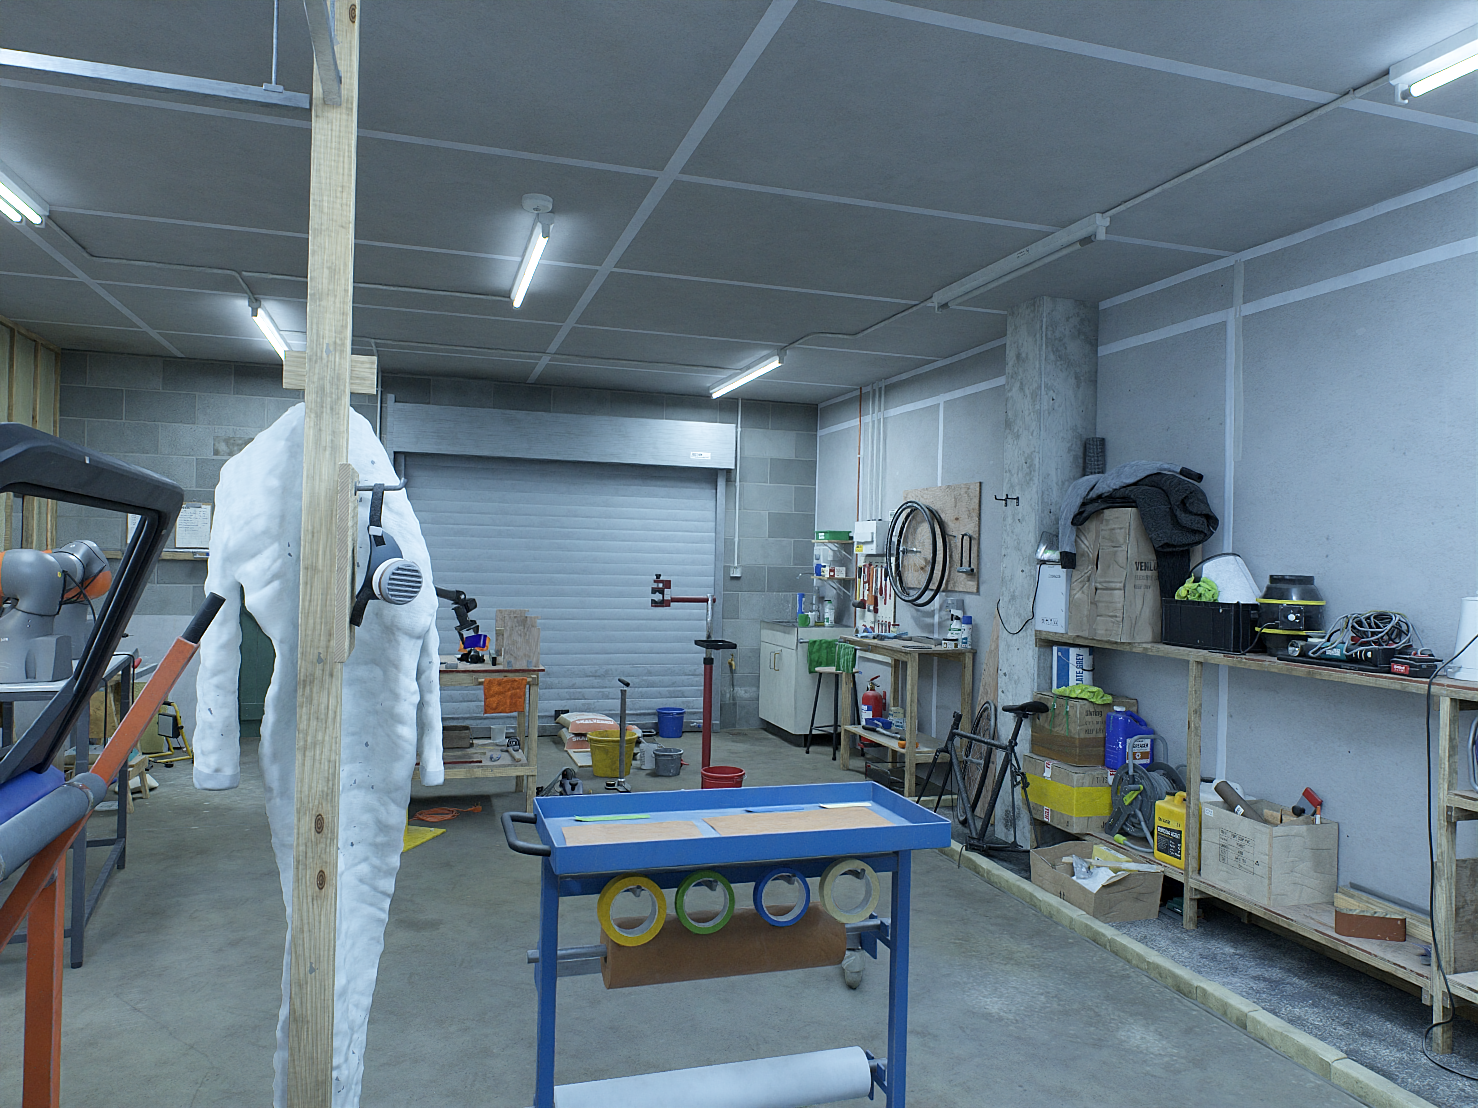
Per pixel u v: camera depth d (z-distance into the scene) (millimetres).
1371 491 3516
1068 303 4909
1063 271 4452
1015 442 5028
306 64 2711
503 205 3780
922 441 6675
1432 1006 3227
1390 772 3422
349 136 1791
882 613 7139
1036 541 4861
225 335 6263
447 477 7539
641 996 3214
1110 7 2338
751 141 3142
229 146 3283
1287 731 3829
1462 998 2895
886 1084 1932
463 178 3515
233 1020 2984
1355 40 2456
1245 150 3067
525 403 7726
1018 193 3527
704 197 3643
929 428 6587
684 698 8035
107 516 6890
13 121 3128
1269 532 3933
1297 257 3839
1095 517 4356
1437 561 3282
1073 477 4922
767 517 8320
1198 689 3866
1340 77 2642
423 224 4024
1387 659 3170
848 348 6191
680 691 8026
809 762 6962
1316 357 3746
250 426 7153
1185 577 4150
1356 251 3596
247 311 5603
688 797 1933
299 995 1773
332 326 1784
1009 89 2754
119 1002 3082
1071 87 2734
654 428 7722
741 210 3770
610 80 2759
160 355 6983
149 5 2432
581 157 3302
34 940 1549
